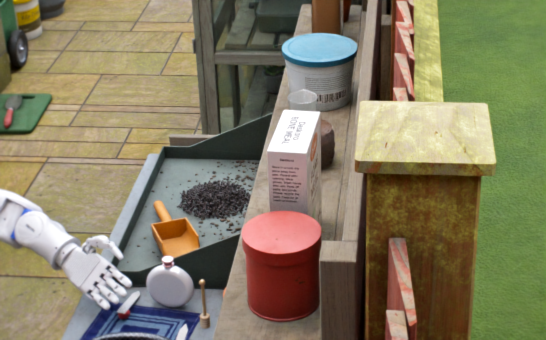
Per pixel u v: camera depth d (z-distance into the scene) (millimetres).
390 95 2960
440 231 926
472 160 882
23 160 4536
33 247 2100
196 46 3403
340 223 1605
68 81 5278
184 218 2328
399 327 823
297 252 1340
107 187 4313
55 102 5058
